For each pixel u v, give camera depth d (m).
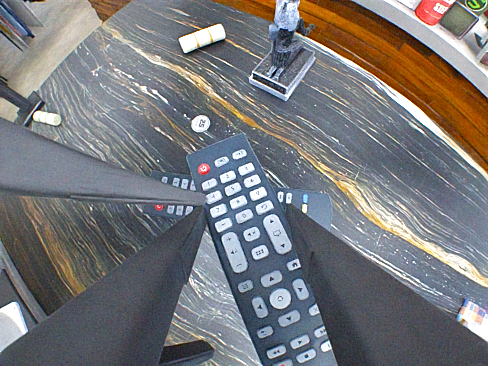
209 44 0.295
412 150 0.251
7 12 0.927
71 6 1.710
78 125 0.265
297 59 0.259
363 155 0.249
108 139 0.257
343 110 0.264
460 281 0.205
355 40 0.435
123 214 0.233
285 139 0.254
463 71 0.294
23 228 0.226
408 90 0.457
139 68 0.287
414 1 0.273
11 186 0.051
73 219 0.231
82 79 0.288
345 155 0.249
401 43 0.366
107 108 0.270
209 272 0.218
